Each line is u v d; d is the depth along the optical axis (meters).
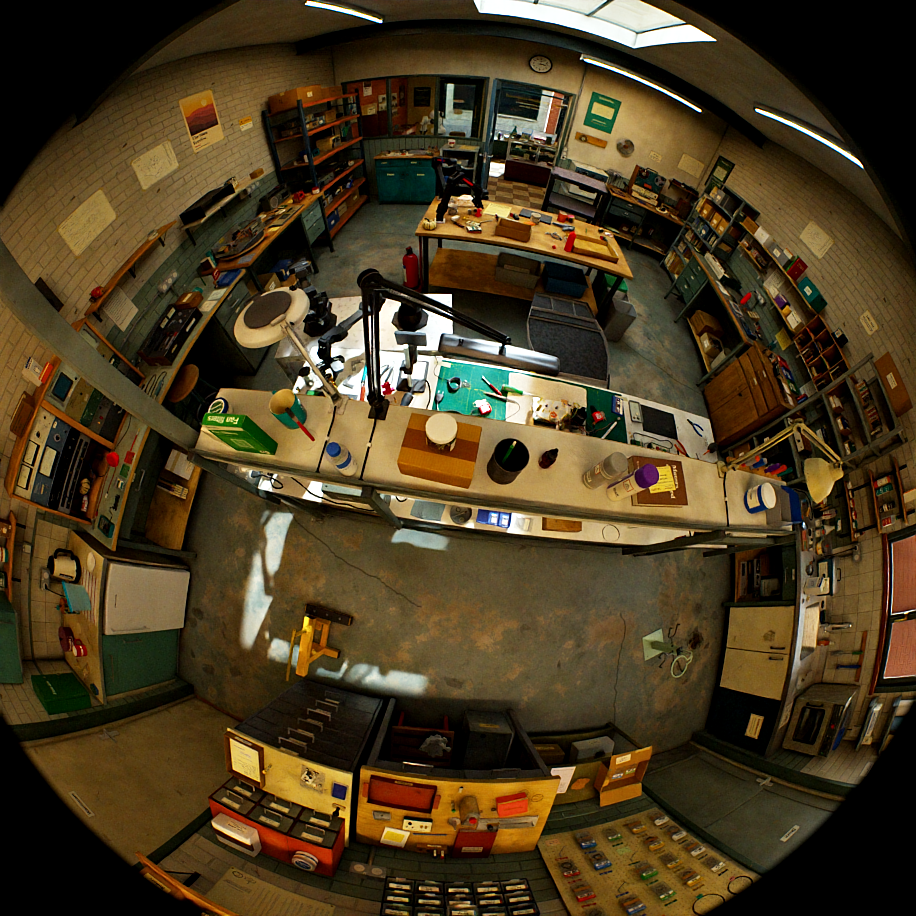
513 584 1.830
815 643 0.844
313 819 0.507
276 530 1.852
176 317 1.348
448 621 1.728
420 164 2.860
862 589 0.608
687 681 1.544
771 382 1.538
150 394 1.243
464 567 1.856
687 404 2.457
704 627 1.707
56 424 0.633
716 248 2.188
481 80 3.093
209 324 1.616
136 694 0.821
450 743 1.235
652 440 1.293
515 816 0.647
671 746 1.316
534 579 1.846
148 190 0.763
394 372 1.333
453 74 1.682
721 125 1.130
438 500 0.718
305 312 0.653
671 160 2.123
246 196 1.768
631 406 1.350
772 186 1.042
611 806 0.791
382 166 2.884
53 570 0.570
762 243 1.449
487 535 1.936
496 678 1.603
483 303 2.694
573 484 0.745
